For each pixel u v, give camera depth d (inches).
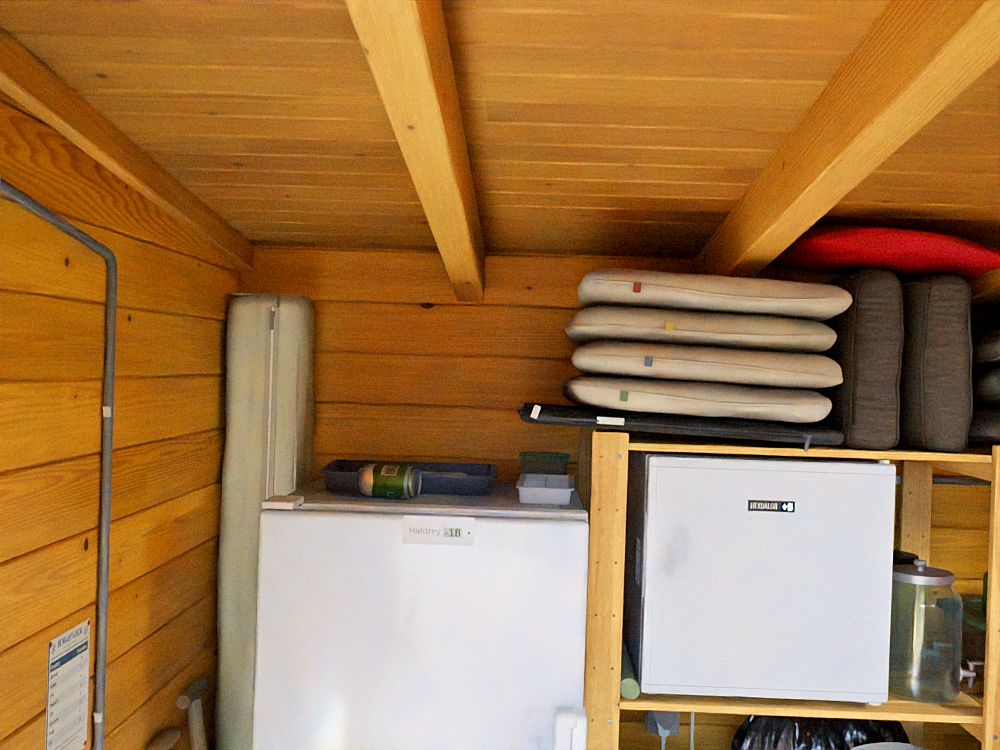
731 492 78.46
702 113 60.21
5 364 55.41
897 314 78.29
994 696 77.53
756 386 77.99
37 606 59.98
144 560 76.71
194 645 89.15
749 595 78.48
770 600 78.44
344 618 74.05
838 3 46.05
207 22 50.32
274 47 53.00
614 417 76.25
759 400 75.13
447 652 73.87
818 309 74.13
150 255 75.90
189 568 87.13
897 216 81.25
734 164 69.48
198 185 79.31
